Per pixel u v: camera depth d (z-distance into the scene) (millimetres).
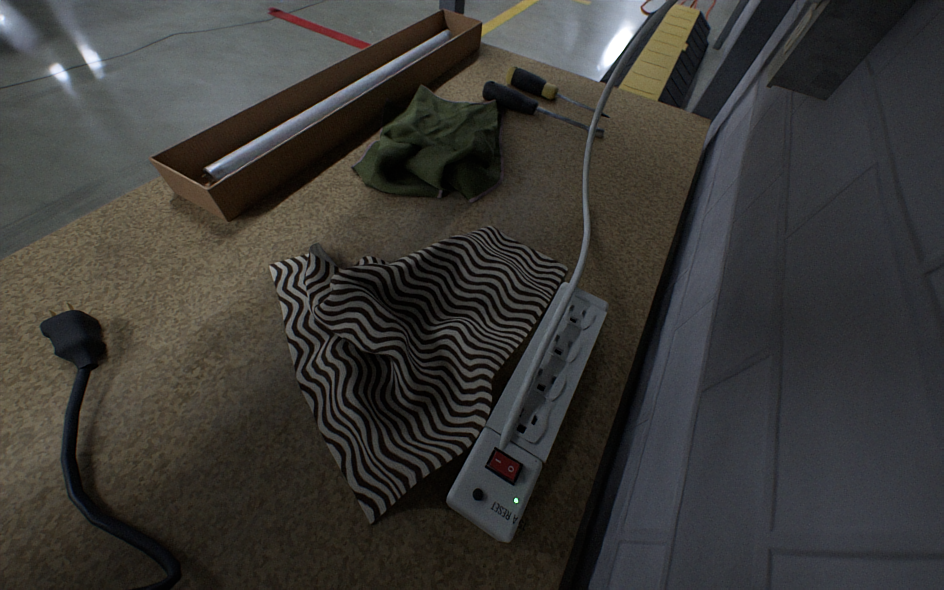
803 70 303
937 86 189
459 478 263
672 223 499
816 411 158
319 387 317
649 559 218
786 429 169
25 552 245
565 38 1366
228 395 316
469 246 404
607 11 1585
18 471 271
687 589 177
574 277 372
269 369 332
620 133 625
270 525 265
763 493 162
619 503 294
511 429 281
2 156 744
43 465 275
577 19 1495
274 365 335
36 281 364
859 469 128
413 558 261
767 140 400
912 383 126
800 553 133
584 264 399
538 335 338
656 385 346
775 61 334
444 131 577
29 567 241
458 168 489
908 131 192
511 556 267
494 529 246
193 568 248
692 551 187
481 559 264
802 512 140
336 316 333
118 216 422
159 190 452
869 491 121
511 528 247
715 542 175
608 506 311
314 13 1300
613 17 1547
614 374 359
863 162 216
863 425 135
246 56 1075
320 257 384
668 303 442
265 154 434
